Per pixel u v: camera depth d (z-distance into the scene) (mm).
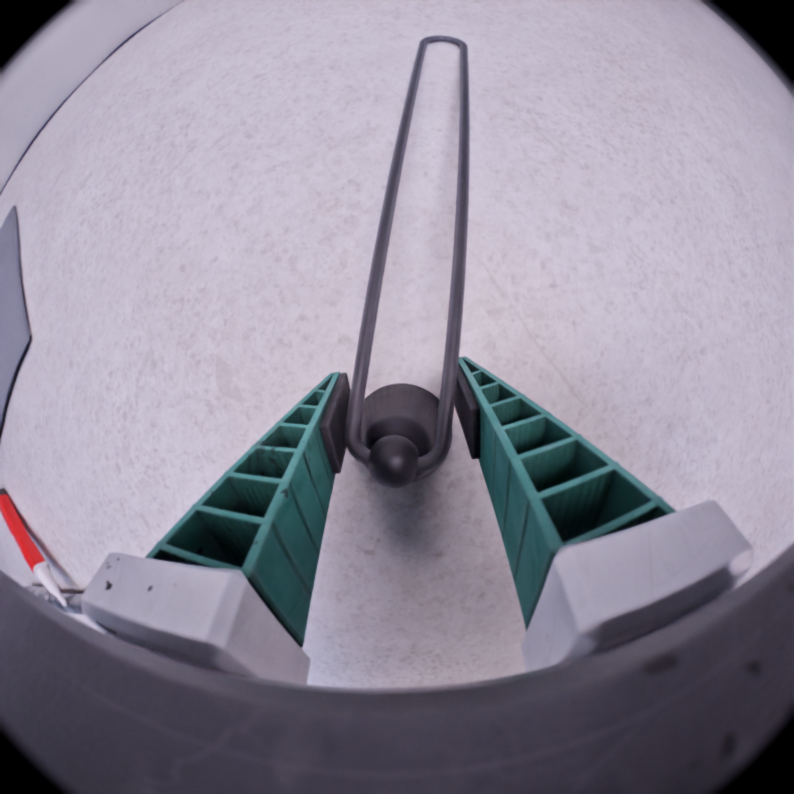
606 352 118
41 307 140
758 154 90
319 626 137
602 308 117
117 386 136
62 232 134
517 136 113
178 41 117
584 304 117
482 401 70
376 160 119
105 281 133
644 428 119
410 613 133
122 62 121
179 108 122
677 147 103
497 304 120
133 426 137
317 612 136
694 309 112
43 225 136
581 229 115
